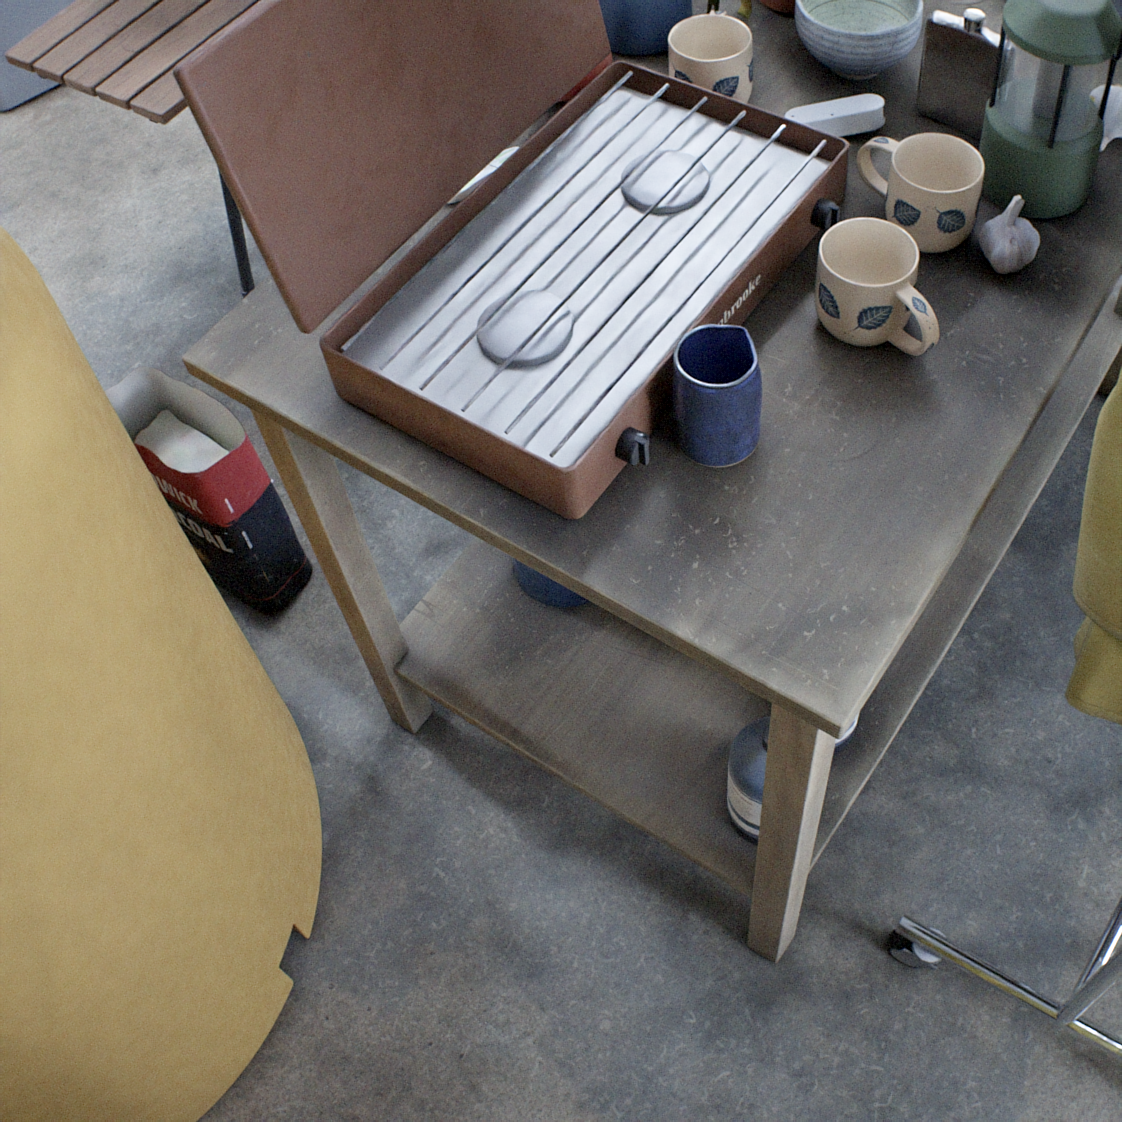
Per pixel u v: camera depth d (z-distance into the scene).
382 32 1.026
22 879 1.033
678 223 1.162
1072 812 1.655
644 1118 1.499
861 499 1.030
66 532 1.026
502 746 1.801
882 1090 1.485
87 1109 1.317
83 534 1.059
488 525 1.053
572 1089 1.528
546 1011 1.587
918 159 1.171
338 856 1.732
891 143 1.158
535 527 1.047
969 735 1.735
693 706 1.607
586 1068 1.541
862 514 1.022
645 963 1.609
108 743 1.112
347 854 1.732
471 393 1.072
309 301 1.073
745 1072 1.517
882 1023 1.532
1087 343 1.869
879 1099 1.479
